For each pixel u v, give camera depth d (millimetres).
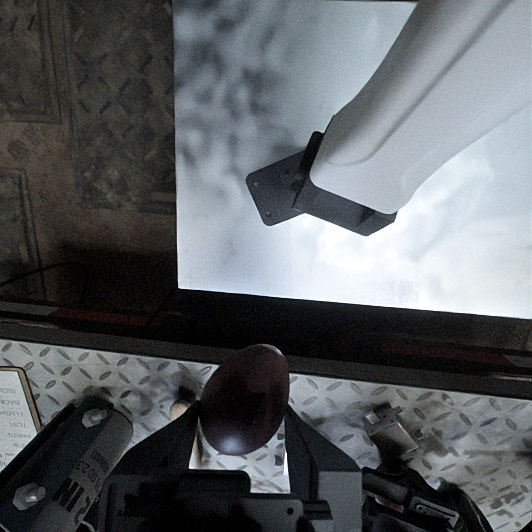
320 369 389
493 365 695
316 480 126
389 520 281
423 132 116
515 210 327
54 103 1115
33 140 1170
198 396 400
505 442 377
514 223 331
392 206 177
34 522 277
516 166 314
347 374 382
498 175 318
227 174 345
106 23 1025
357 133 136
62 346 399
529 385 385
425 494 301
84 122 1128
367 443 397
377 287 367
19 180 1219
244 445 172
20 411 433
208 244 371
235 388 177
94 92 1094
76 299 1362
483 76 88
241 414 170
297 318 1286
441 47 86
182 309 1325
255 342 848
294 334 1310
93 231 1257
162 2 992
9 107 1134
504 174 318
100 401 399
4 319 754
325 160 167
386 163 142
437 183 326
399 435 353
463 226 337
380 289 367
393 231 346
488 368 682
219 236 367
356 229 222
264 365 186
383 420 361
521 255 340
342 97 311
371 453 401
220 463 432
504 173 317
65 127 1145
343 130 157
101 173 1178
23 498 266
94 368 404
